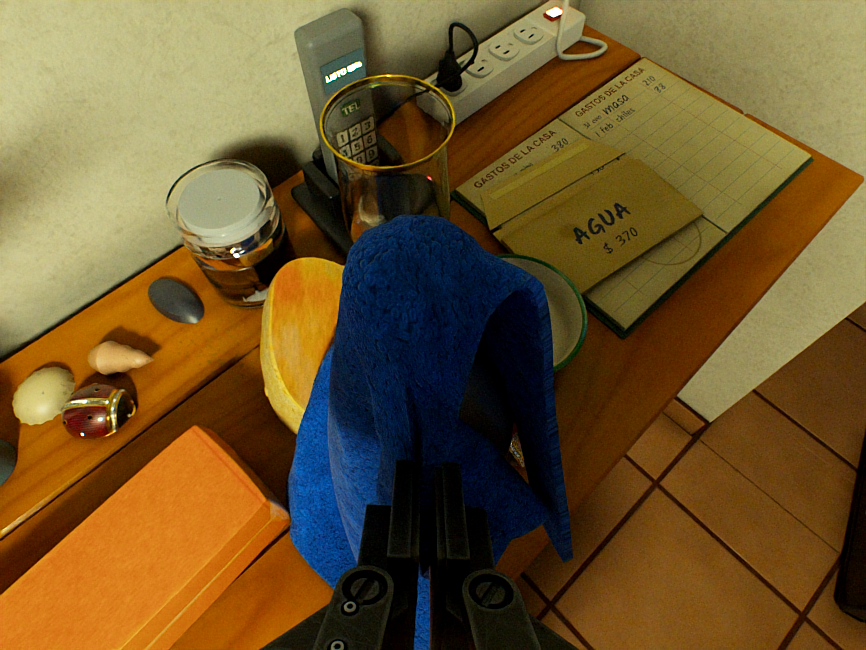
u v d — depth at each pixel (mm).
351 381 186
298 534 374
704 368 1070
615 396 435
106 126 420
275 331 399
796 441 1228
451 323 145
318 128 455
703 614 1062
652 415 427
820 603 1070
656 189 522
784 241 509
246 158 534
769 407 1268
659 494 1174
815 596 1078
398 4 546
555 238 494
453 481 147
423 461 160
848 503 1162
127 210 478
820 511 1155
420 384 150
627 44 765
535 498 210
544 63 632
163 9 396
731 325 466
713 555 1114
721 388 1069
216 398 436
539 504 210
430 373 149
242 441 419
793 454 1214
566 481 403
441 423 157
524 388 188
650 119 578
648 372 445
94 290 506
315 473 376
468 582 117
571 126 574
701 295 480
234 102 485
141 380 444
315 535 375
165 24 403
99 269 496
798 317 836
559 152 554
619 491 1177
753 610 1065
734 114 581
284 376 387
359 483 219
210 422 426
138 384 442
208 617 361
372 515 144
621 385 439
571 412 429
